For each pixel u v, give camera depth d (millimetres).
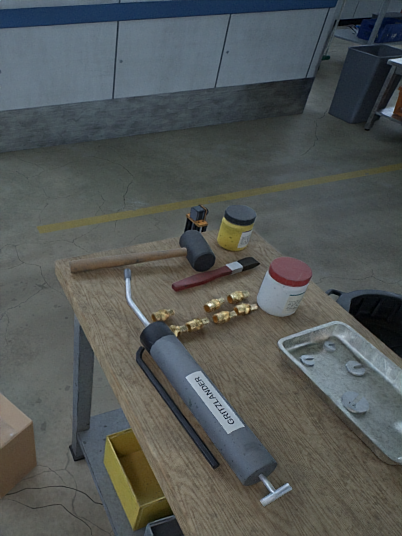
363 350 791
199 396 674
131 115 3487
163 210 2737
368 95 3652
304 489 620
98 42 3061
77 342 1135
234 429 626
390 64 3375
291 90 3806
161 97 3469
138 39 3133
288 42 3512
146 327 784
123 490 1184
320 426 695
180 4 3050
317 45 3610
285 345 798
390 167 3195
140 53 3201
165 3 3015
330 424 697
